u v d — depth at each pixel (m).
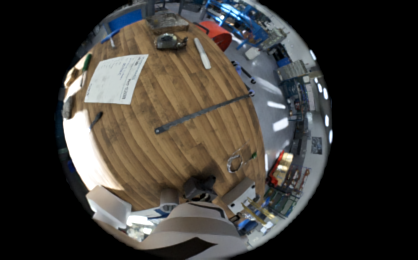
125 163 0.134
